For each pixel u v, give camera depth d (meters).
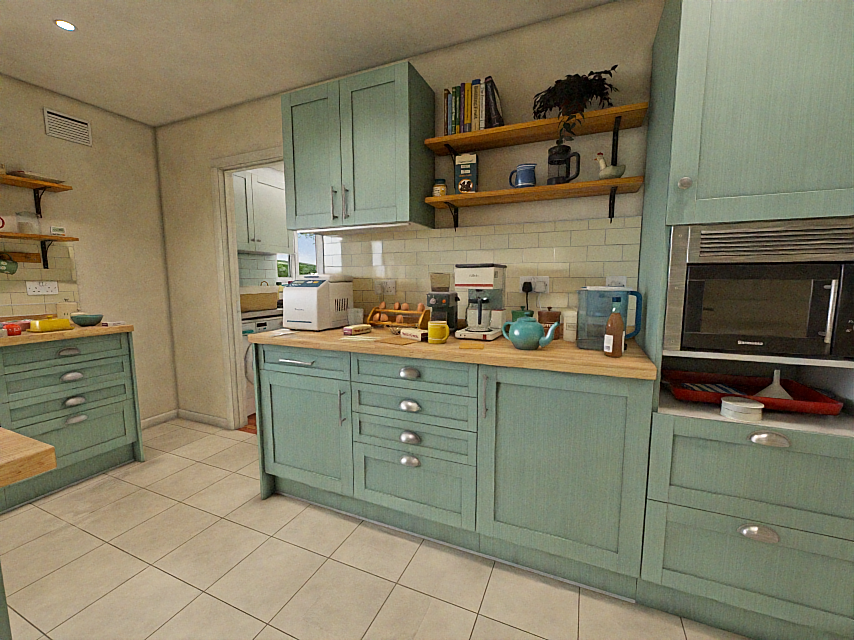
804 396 1.280
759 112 1.017
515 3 1.607
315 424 1.798
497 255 1.912
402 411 1.581
